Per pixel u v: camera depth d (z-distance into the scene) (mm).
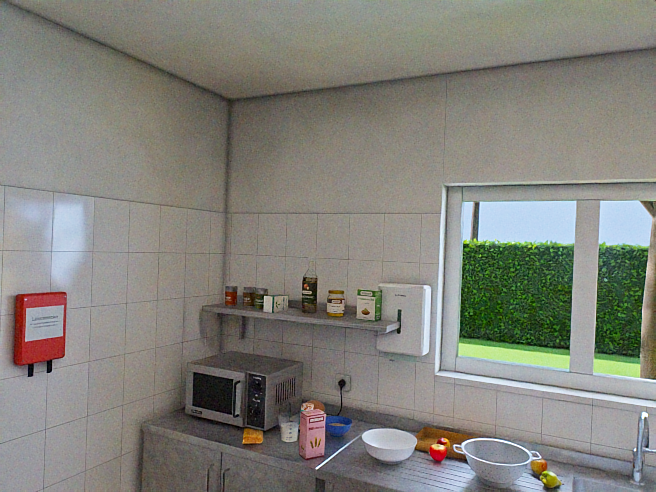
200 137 2933
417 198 2604
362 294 2514
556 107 2312
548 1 1786
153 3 1913
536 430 2328
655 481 2093
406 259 2619
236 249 3114
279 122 2991
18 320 1993
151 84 2596
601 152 2228
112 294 2421
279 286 2969
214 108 3031
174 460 2465
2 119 1950
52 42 2117
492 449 2162
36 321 2042
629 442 2161
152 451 2531
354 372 2745
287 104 2968
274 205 3001
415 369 2591
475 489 1958
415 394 2589
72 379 2249
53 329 2108
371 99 2726
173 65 2575
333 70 2560
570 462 2235
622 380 2268
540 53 2246
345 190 2791
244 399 2498
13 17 1972
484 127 2456
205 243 2993
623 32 2007
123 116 2449
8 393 2001
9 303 1991
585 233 2342
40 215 2090
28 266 2053
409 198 2624
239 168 3120
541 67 2343
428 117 2583
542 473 2005
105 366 2401
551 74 2323
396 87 2663
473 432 2427
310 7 1898
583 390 2337
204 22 2061
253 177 3072
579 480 2095
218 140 3075
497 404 2407
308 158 2899
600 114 2231
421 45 2208
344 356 2774
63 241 2186
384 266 2674
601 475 2134
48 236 2124
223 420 2547
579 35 2049
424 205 2587
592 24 1948
